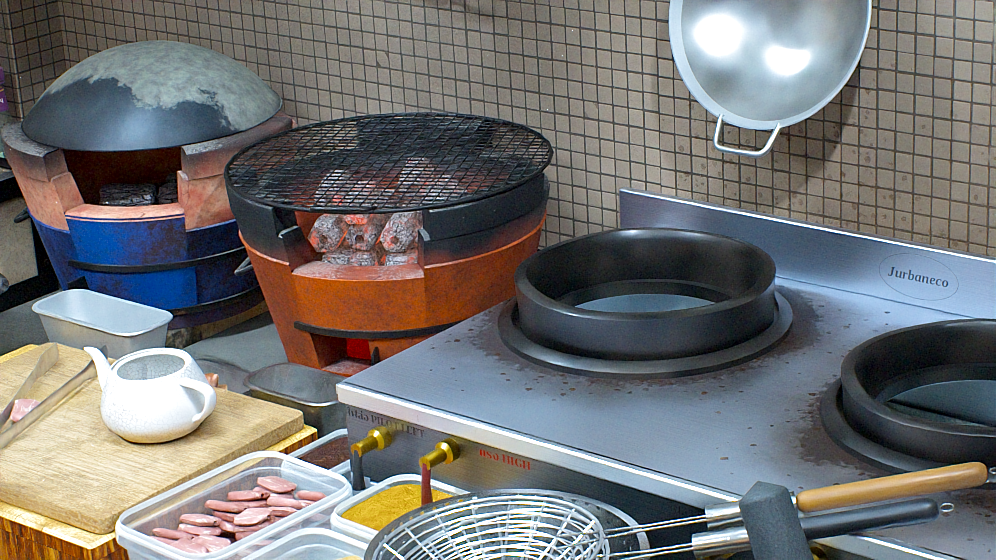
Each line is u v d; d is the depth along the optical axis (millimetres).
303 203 2557
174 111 2848
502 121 2849
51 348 2692
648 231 2595
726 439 2173
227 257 2913
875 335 2413
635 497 2143
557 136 2806
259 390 2581
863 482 1993
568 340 2370
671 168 2701
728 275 2550
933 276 2463
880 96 2474
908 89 2448
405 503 2291
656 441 2178
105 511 2297
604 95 2734
